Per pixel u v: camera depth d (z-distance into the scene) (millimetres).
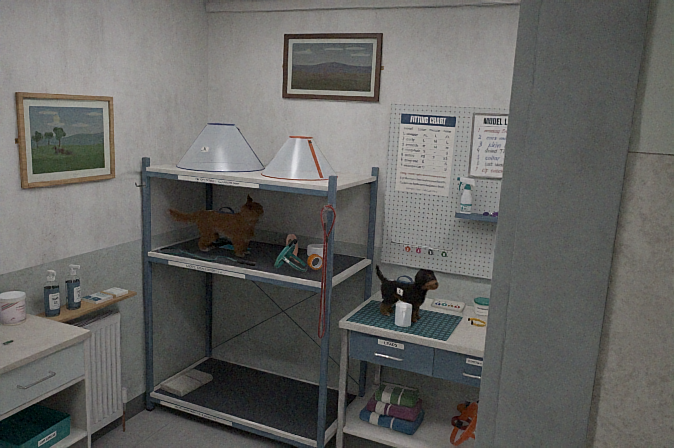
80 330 2428
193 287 3774
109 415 3064
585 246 429
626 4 394
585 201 424
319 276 2937
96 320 2918
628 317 431
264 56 3453
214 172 3062
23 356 2163
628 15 394
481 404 485
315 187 2760
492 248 3053
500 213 454
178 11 3323
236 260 3114
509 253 456
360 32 3185
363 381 3477
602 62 405
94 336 2899
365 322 2833
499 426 479
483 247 3071
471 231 3084
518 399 469
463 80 2999
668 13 390
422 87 3093
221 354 3954
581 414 450
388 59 3145
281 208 3573
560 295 442
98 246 2992
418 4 2983
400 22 3086
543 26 417
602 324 434
